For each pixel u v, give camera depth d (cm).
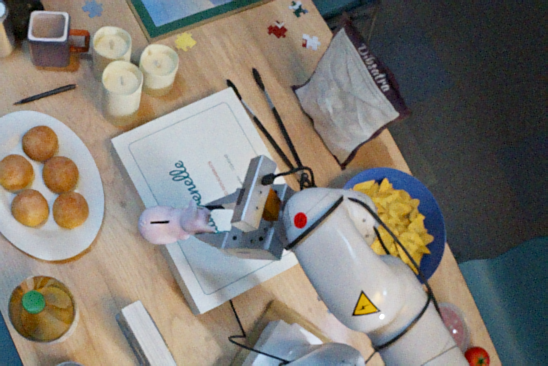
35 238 111.8
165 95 120.4
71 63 121.1
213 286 105.2
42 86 119.8
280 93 121.8
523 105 207.5
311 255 60.6
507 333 141.3
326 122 112.2
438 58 209.5
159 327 110.6
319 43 124.6
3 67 120.4
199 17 124.0
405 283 58.0
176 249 106.4
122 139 110.3
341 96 103.9
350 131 106.8
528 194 199.4
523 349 139.0
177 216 84.5
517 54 212.6
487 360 106.9
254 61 123.1
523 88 209.2
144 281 112.3
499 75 209.7
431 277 114.8
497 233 195.5
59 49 112.0
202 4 124.5
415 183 110.8
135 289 111.9
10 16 116.0
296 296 112.8
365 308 56.2
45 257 110.4
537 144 204.2
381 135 120.9
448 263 115.6
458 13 214.8
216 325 111.1
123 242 113.7
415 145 201.0
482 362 107.1
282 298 112.7
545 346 133.4
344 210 60.4
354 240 57.9
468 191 198.3
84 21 123.4
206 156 110.3
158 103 120.0
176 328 110.7
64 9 123.9
